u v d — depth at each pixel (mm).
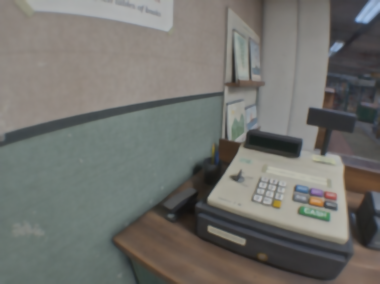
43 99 267
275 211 401
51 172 302
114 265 483
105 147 414
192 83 689
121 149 459
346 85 10957
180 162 723
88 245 396
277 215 390
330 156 544
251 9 1145
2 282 196
